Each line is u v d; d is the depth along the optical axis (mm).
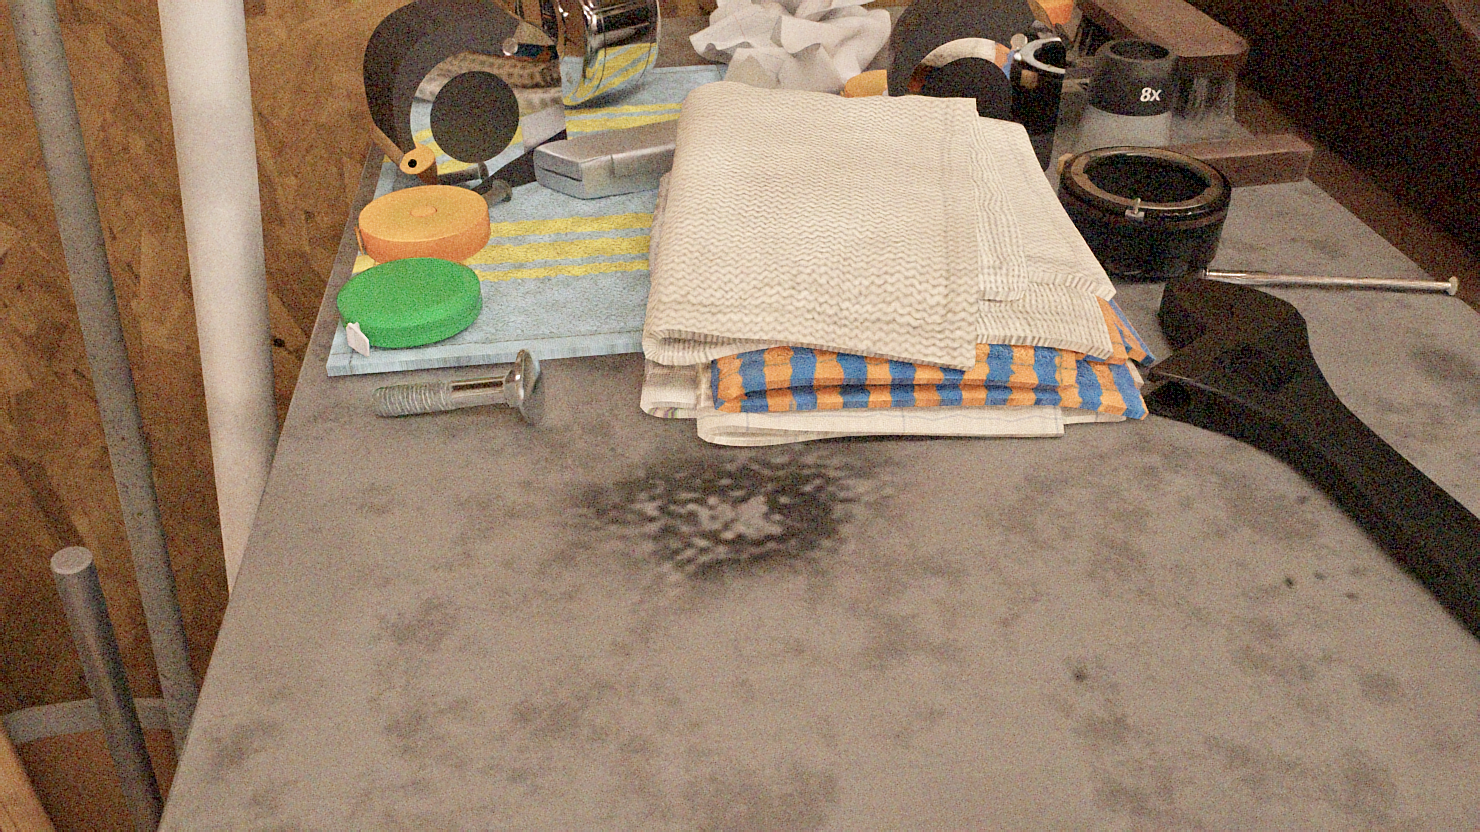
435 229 443
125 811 775
